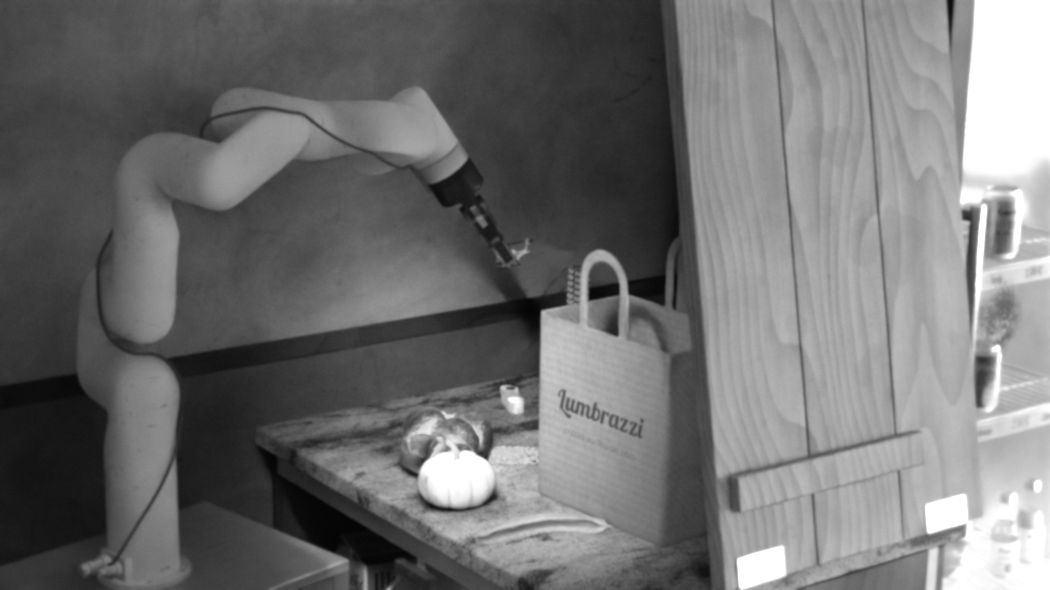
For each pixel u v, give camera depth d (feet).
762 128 7.844
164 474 8.319
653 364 8.231
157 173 8.142
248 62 9.414
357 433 9.792
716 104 7.698
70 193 9.016
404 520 8.739
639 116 10.951
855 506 8.211
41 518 9.287
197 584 8.431
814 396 8.054
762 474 7.817
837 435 8.138
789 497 7.907
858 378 8.201
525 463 9.379
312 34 9.590
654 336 8.993
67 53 8.857
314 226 9.840
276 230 9.714
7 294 8.941
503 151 10.441
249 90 8.316
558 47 10.506
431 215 10.253
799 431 8.010
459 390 10.525
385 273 10.161
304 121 8.241
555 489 8.888
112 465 8.277
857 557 8.381
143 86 9.115
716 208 7.713
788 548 7.992
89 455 9.364
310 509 10.120
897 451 8.266
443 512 8.737
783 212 7.924
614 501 8.571
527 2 10.319
